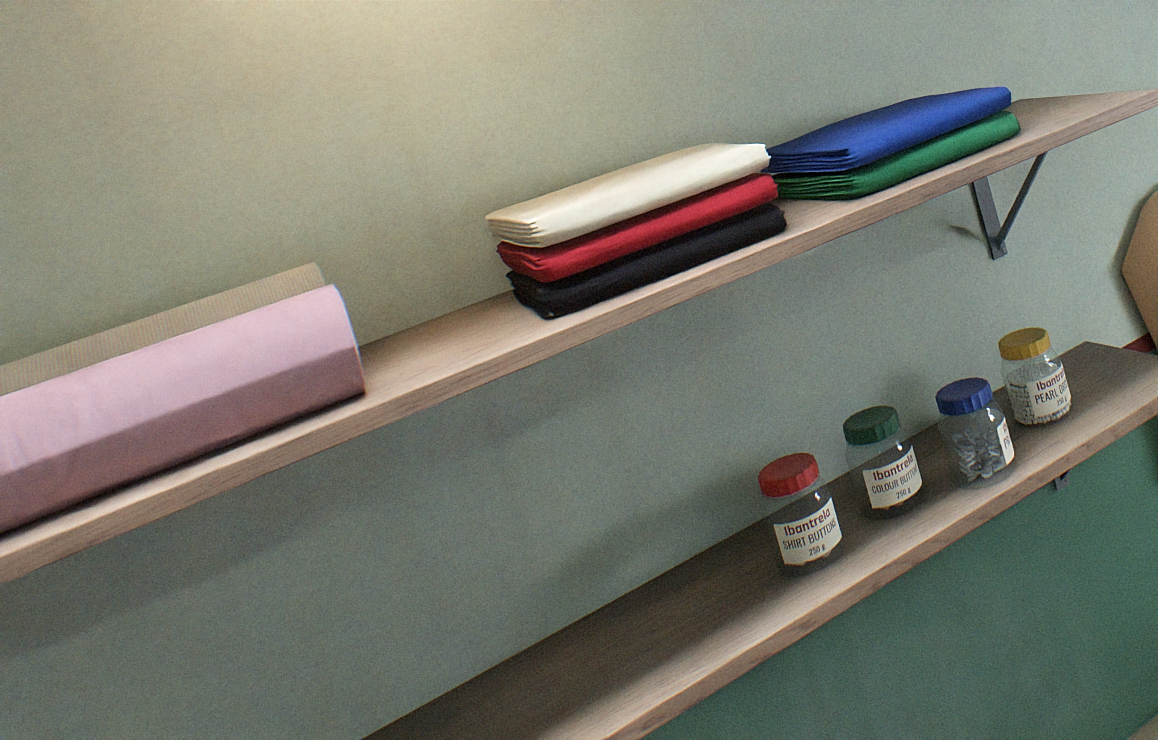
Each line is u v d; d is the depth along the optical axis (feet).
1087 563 4.855
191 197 3.329
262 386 2.707
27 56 3.168
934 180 3.676
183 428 2.624
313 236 3.481
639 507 3.896
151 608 3.160
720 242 3.367
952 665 4.453
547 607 3.701
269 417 2.739
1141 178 5.292
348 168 3.555
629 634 3.555
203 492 2.551
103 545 3.122
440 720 3.358
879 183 3.697
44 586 3.046
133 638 3.131
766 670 4.058
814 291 4.343
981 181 4.790
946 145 3.865
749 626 3.413
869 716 4.243
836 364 4.353
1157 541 5.071
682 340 4.048
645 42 4.114
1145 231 5.191
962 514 3.743
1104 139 5.203
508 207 3.607
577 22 3.992
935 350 4.592
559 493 3.765
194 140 3.350
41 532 2.440
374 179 3.590
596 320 3.055
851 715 4.206
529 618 3.668
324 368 2.780
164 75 3.331
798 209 3.791
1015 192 4.901
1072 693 4.732
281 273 3.209
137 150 3.274
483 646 3.587
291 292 3.125
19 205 3.118
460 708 3.394
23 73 3.159
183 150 3.333
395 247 3.598
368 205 3.572
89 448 2.527
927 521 3.759
